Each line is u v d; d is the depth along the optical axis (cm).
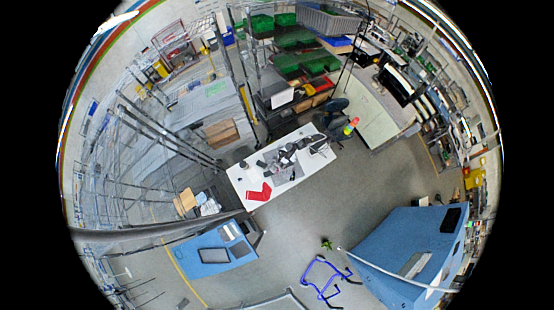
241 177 141.2
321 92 178.5
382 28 177.5
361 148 225.9
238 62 292.0
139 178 107.3
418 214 118.5
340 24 72.0
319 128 236.4
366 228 188.3
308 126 155.7
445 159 183.3
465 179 176.5
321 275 169.0
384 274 81.7
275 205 203.6
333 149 225.8
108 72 105.1
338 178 212.8
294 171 141.7
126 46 103.9
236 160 222.9
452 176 199.0
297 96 176.3
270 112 169.6
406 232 112.6
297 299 149.1
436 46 129.7
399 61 189.7
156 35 146.4
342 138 180.7
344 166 217.8
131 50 130.4
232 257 107.9
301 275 170.7
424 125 218.1
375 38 216.2
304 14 78.0
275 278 169.8
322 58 136.0
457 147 128.8
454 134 130.9
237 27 275.3
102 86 112.4
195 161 148.2
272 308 148.7
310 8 67.0
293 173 139.5
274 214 199.9
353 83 168.4
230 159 223.5
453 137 136.4
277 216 199.1
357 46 121.6
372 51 121.0
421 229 92.0
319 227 193.0
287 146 101.5
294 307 149.0
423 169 211.2
